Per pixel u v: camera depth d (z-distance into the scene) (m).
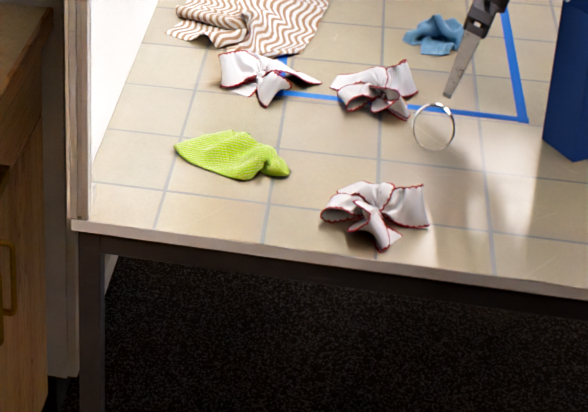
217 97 2.290
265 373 2.955
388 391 2.888
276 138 2.156
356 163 2.078
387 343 3.035
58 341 2.746
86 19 1.825
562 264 1.821
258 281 3.264
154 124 2.211
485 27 2.029
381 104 2.212
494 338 3.038
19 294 2.428
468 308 3.141
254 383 2.926
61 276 2.678
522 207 1.951
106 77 2.162
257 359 2.999
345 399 2.870
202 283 3.264
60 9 2.438
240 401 2.875
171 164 2.093
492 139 2.131
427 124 2.182
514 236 1.885
